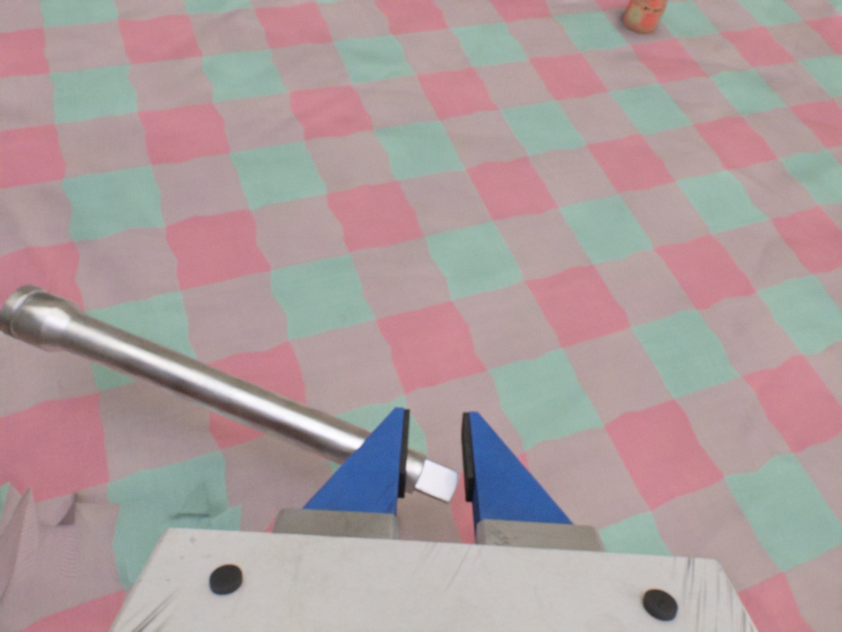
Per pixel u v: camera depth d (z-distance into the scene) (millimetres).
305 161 318
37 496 219
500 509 151
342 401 253
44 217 280
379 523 142
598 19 419
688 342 291
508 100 364
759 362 291
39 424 233
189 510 218
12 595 203
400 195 315
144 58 341
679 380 280
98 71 331
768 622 231
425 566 120
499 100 363
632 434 263
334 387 256
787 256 329
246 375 254
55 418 235
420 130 341
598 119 366
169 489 225
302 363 260
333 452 186
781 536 249
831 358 298
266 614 108
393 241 299
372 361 264
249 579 115
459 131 345
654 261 315
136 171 300
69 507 211
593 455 256
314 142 326
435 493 184
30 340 192
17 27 340
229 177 306
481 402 261
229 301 270
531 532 142
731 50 420
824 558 246
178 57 345
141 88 329
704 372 284
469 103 358
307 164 317
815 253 332
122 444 233
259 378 254
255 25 368
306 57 359
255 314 269
